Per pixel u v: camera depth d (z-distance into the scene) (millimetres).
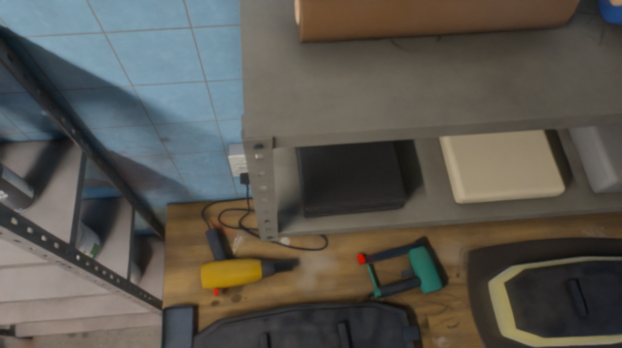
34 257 914
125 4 695
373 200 831
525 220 1442
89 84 867
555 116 527
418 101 535
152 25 740
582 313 1214
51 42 757
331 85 544
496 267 1373
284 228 862
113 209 1352
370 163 861
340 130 517
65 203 966
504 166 878
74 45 767
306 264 1375
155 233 1732
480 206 884
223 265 1303
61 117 925
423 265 1330
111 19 721
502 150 893
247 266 1301
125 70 838
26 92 874
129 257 1296
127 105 941
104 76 849
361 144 879
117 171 1219
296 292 1338
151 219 1543
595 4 605
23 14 697
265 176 606
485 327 1297
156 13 717
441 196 893
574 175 915
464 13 523
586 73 555
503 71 555
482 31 559
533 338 1223
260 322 1215
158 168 1222
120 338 2083
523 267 1305
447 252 1394
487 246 1403
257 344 1191
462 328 1297
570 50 570
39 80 844
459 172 872
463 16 526
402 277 1344
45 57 789
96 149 1100
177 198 1428
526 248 1400
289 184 902
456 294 1339
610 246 1404
